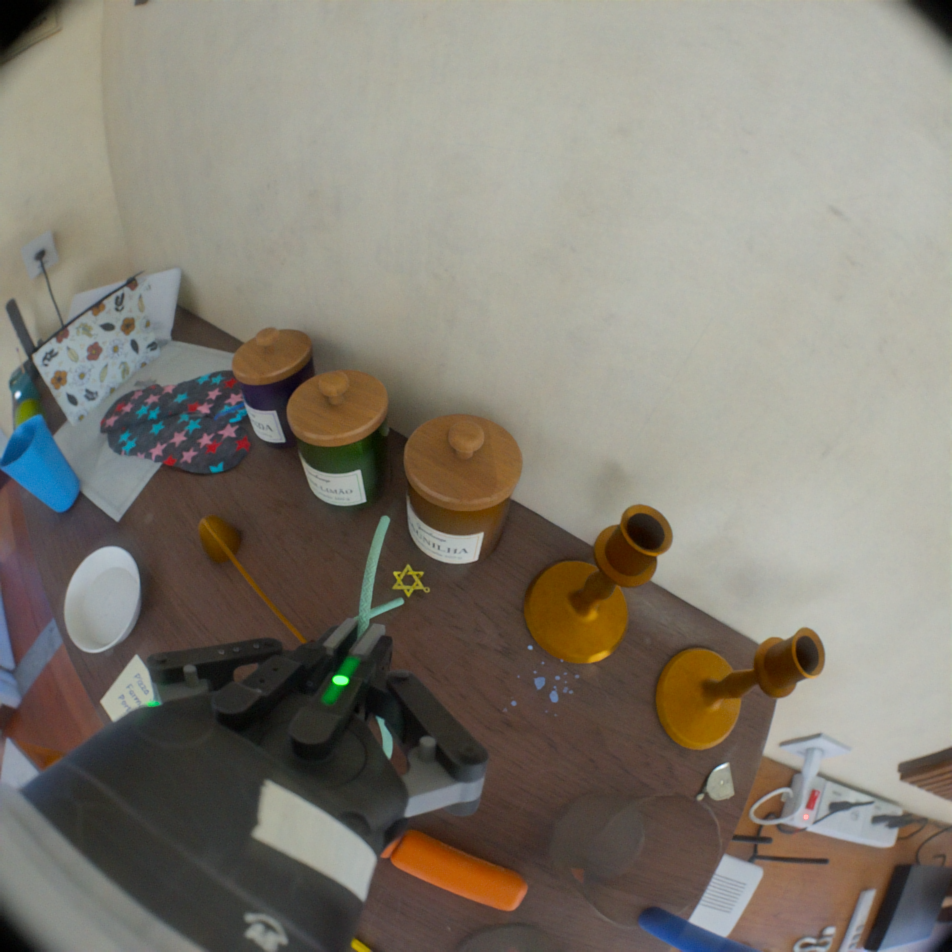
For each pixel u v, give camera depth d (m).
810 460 0.178
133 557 0.264
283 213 0.274
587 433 0.268
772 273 0.135
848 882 0.220
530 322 0.235
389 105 0.166
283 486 0.336
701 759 0.227
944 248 0.063
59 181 0.292
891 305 0.101
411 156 0.189
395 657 0.262
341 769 0.083
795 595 0.238
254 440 0.365
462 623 0.284
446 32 0.116
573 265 0.194
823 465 0.174
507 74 0.128
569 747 0.234
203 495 0.317
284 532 0.309
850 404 0.144
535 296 0.221
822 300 0.126
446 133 0.169
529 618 0.287
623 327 0.203
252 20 0.122
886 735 0.239
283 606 0.270
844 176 0.081
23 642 0.664
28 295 0.375
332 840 0.051
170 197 0.345
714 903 0.252
